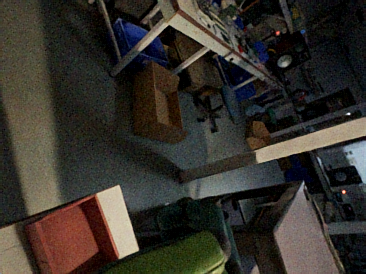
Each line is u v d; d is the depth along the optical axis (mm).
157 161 1684
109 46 1703
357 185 4803
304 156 5180
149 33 1306
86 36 1566
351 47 4194
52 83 1220
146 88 1602
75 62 1402
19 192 918
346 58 4894
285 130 4193
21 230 336
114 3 1938
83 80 1401
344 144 5102
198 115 2555
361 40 3477
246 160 1422
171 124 2022
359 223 2387
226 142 2938
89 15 1674
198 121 2482
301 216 700
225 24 1946
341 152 5124
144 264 72
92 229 414
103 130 1382
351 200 5094
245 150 3443
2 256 309
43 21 1322
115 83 1628
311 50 5251
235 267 93
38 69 1184
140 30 1797
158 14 2272
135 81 1746
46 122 1114
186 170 1828
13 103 1024
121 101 1609
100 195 461
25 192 934
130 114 1635
